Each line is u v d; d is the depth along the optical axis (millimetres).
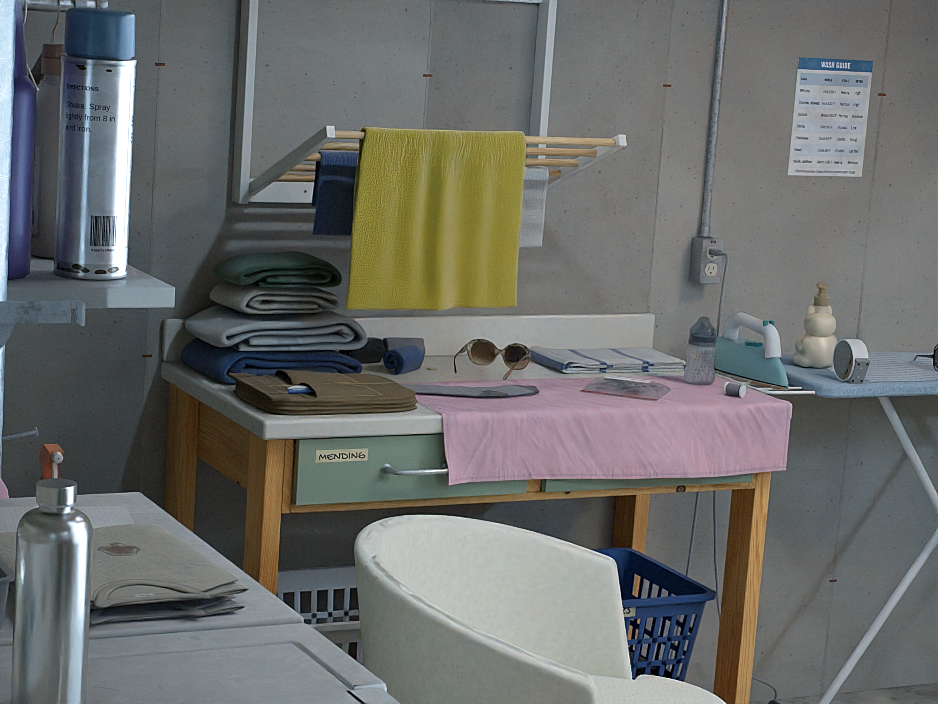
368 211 4398
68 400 4646
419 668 3776
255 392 4311
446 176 4445
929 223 5555
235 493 4854
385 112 4843
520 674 3666
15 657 2492
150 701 2581
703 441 4631
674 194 5209
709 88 5197
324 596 4998
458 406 4452
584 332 5145
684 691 4286
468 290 4529
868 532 5652
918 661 5806
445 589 4279
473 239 4507
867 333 5534
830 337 5163
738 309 5349
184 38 4611
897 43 5410
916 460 5299
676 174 5201
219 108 4673
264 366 4543
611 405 4567
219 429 4574
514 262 4558
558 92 5023
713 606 5480
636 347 5150
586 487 4554
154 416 4737
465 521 4336
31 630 2471
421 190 4439
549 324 5100
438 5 4852
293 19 4709
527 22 4955
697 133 5206
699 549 5430
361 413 4322
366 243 4409
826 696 5395
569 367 4888
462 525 4318
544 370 4910
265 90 4711
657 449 4568
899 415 5626
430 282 4475
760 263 5353
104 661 2710
